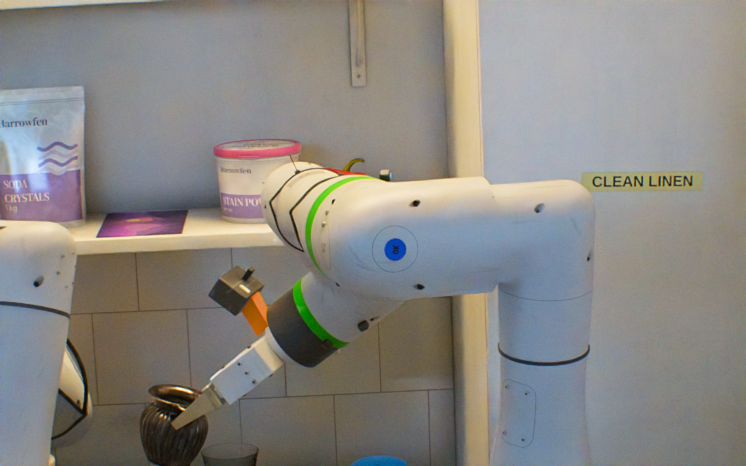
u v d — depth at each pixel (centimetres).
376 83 308.4
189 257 311.4
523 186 211.8
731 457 262.4
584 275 212.5
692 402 260.8
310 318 253.7
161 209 310.5
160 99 307.4
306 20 306.2
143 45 305.8
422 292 208.5
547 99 252.7
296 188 238.4
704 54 252.5
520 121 253.0
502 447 219.7
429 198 207.0
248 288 260.2
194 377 314.9
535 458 217.4
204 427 268.2
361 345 315.1
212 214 303.4
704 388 260.5
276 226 243.2
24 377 211.7
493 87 252.1
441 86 308.9
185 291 312.4
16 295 212.7
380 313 253.1
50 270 214.4
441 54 308.0
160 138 308.5
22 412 211.3
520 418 217.2
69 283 216.9
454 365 314.6
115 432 316.0
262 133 309.0
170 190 310.0
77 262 310.8
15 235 214.9
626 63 252.3
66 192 295.1
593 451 261.4
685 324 258.8
